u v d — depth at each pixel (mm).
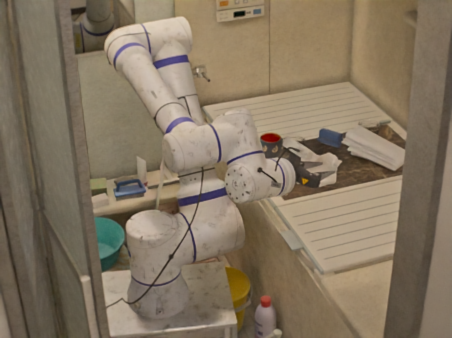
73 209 1533
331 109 3243
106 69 3082
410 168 1685
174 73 2426
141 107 3215
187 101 2432
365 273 2350
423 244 1689
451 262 1759
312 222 2559
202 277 2608
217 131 2004
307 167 2213
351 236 2489
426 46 1530
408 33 2946
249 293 3081
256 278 2953
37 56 1492
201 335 2424
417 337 1832
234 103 3304
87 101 3119
